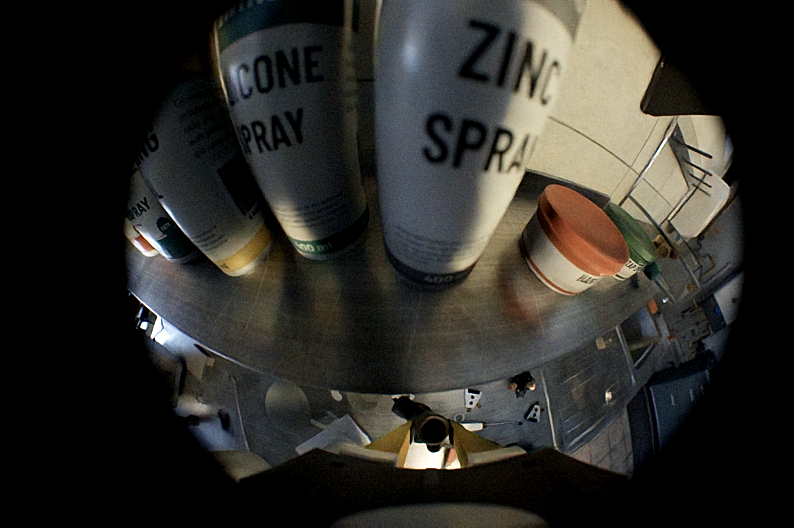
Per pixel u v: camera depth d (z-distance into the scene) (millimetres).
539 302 103
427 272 85
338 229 92
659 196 234
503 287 108
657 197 237
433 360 75
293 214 70
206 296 57
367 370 66
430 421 142
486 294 104
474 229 64
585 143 162
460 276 96
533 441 244
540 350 81
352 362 67
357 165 84
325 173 66
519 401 333
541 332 89
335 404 278
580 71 94
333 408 270
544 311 99
